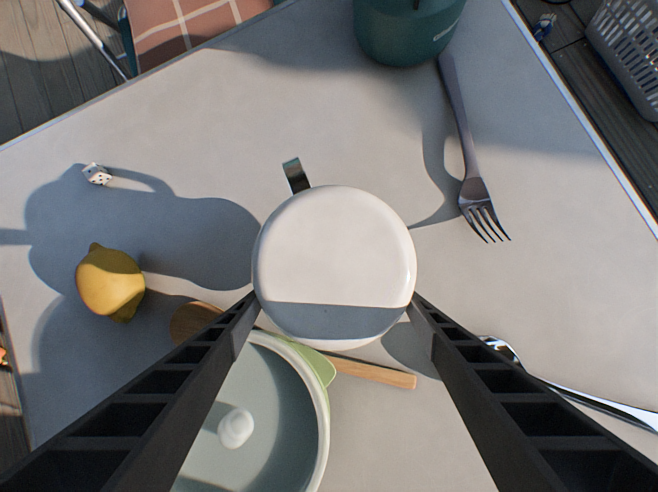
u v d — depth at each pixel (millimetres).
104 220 288
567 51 963
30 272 290
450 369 92
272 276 127
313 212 127
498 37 266
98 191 293
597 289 230
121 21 617
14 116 1188
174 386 84
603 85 936
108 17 608
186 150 288
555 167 245
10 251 296
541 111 253
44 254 291
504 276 239
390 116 268
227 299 263
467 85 263
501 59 263
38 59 1212
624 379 220
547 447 57
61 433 61
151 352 265
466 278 242
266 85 287
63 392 269
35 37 1229
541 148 249
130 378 264
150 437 60
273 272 127
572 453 57
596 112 927
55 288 284
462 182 244
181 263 273
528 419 71
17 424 1014
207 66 297
